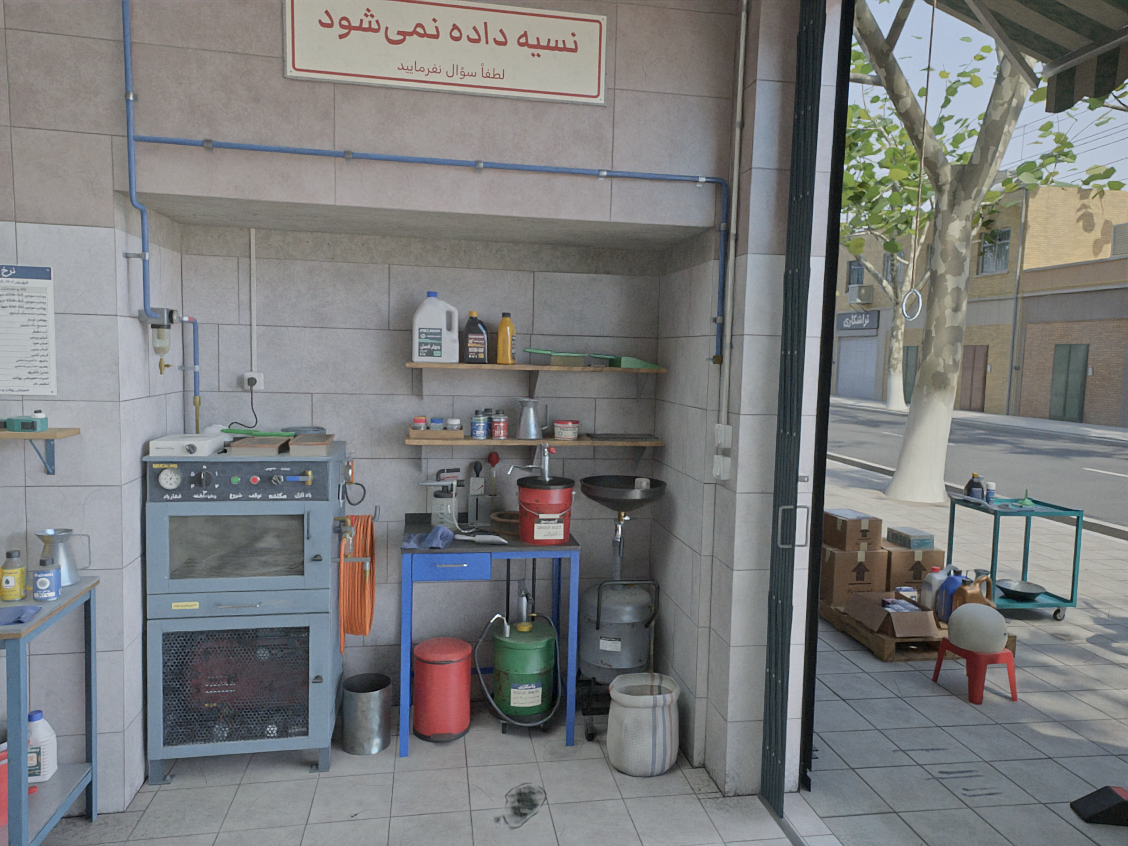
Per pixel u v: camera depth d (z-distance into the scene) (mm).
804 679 2993
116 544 2732
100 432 2691
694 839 2722
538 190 2871
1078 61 3879
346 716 3225
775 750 2872
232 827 2733
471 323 3432
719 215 2997
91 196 2624
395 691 3653
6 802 2400
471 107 2805
